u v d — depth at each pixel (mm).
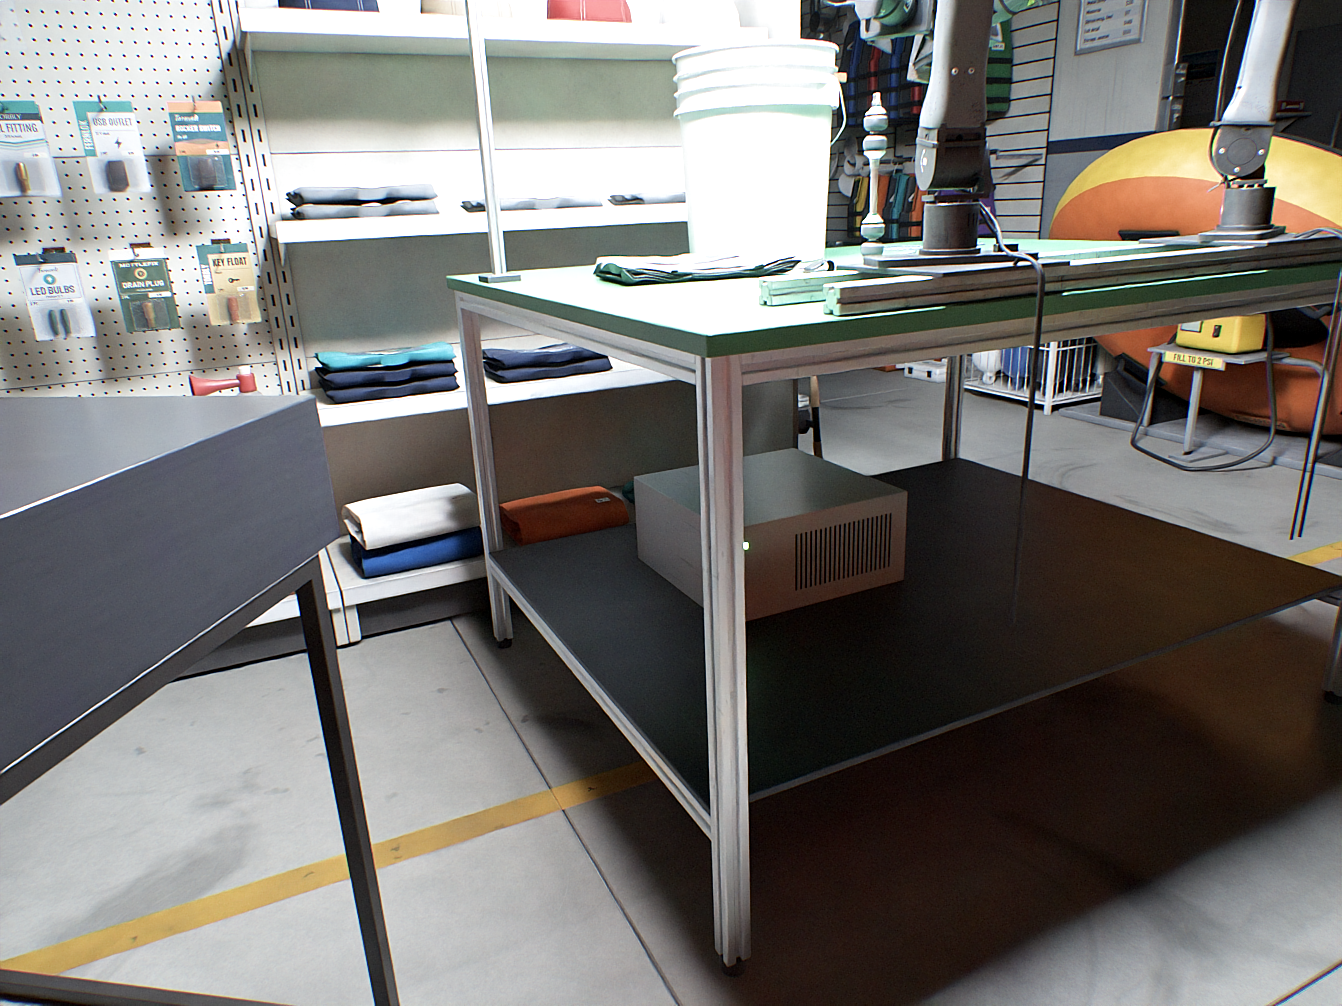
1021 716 1634
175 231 1961
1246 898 1199
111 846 1399
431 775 1540
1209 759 1489
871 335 927
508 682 1831
